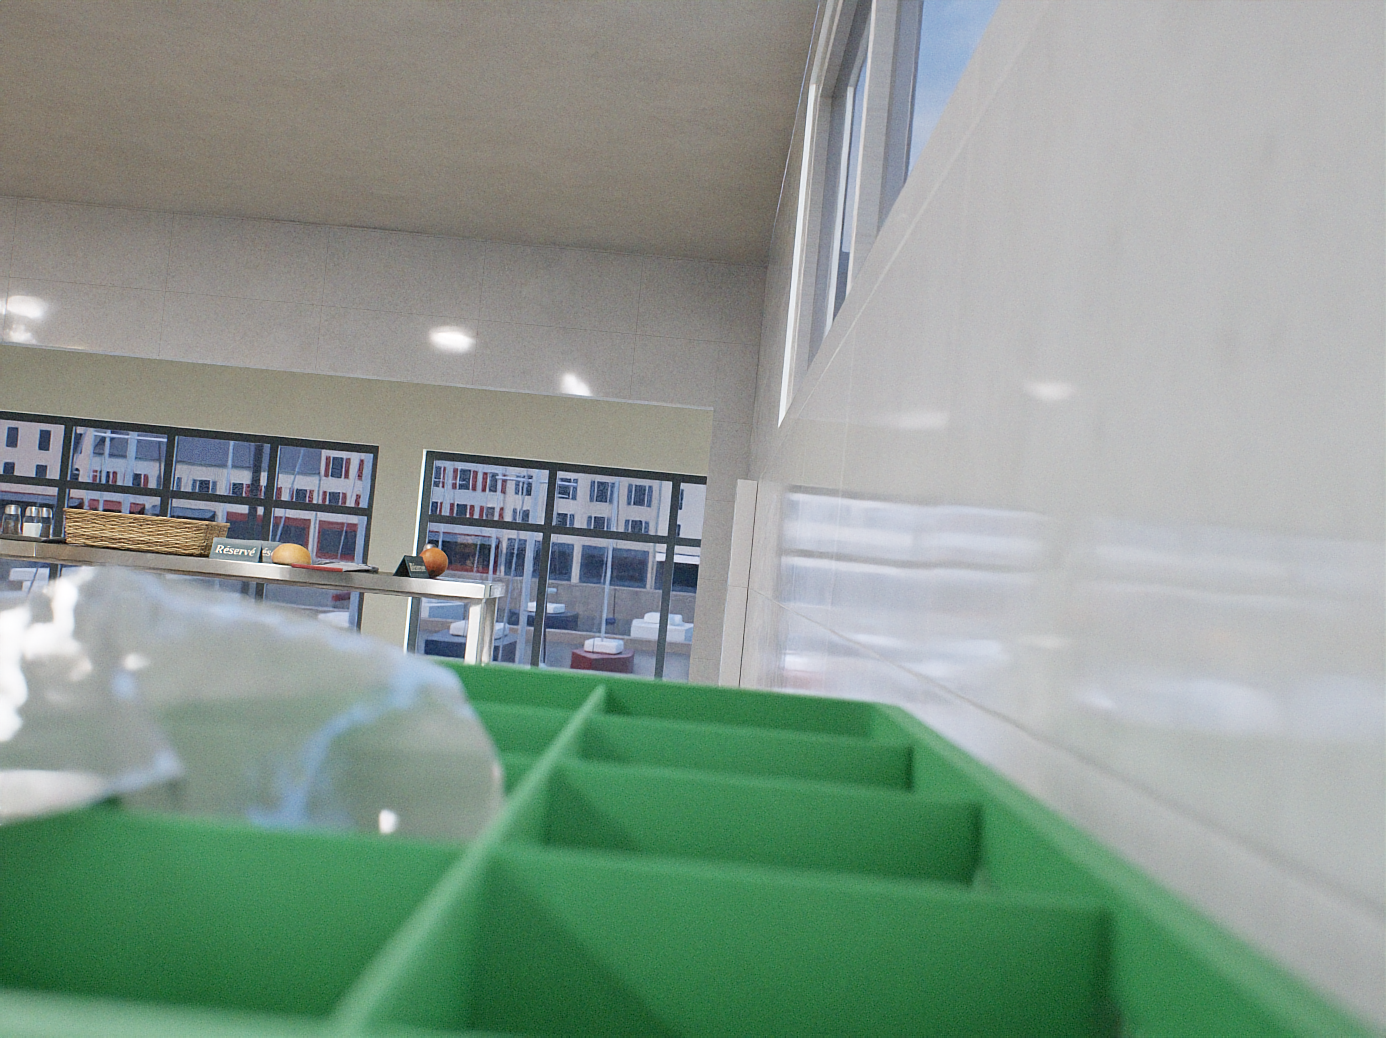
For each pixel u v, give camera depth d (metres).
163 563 3.444
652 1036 0.264
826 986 0.264
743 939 0.264
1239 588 0.324
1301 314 0.304
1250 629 0.316
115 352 5.403
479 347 5.384
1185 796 0.347
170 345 5.393
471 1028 0.260
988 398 0.652
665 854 0.382
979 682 0.612
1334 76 0.298
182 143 4.426
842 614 1.235
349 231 5.402
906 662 0.831
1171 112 0.411
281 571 3.441
